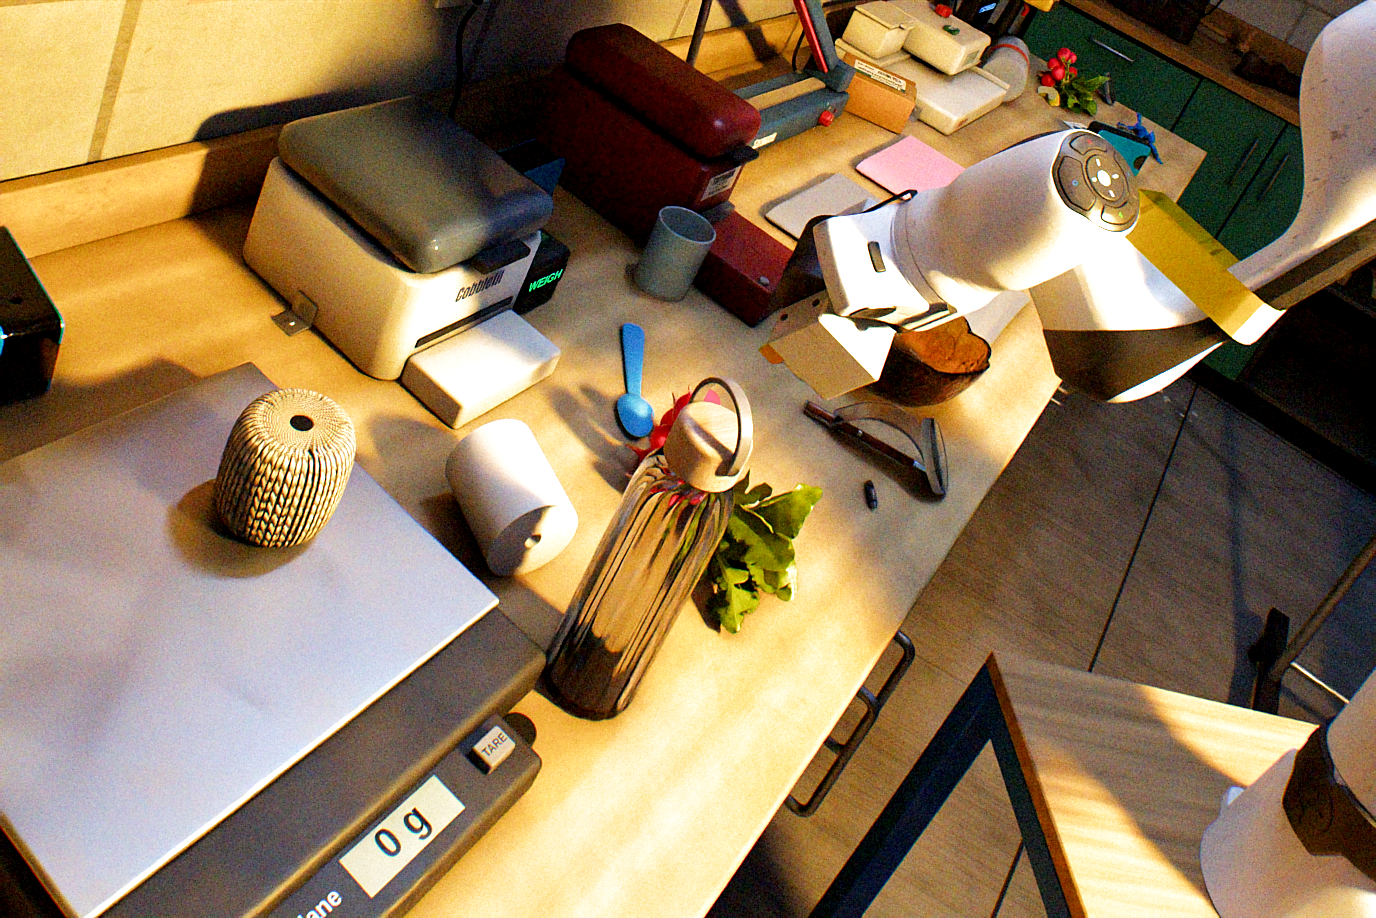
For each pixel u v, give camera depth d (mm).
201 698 602
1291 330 4004
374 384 936
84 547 652
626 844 671
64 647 596
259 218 987
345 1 1092
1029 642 2296
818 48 1741
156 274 949
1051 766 874
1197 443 3292
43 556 637
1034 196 739
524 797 674
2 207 858
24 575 622
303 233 961
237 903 528
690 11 1717
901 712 2013
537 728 718
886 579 962
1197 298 767
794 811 1046
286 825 569
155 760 564
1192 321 768
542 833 658
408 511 833
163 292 933
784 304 870
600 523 896
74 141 913
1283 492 3226
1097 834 831
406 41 1200
